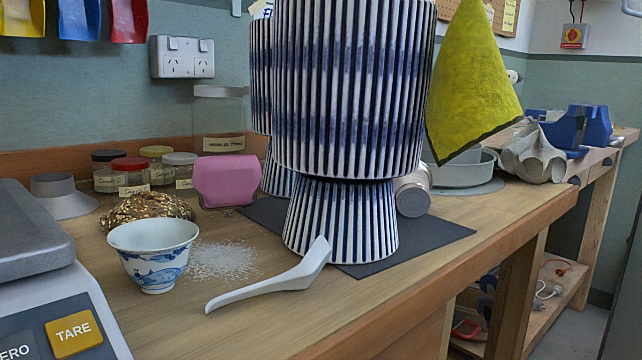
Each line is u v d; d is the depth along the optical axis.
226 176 0.565
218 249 0.484
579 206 2.031
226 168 0.563
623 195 1.893
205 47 0.784
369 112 0.398
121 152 0.670
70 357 0.224
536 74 2.079
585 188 2.001
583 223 2.029
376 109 0.398
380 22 0.378
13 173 0.621
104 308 0.256
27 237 0.271
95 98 0.701
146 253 0.350
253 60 0.647
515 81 1.784
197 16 0.801
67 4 0.609
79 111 0.687
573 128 0.977
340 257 0.453
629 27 1.780
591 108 0.918
